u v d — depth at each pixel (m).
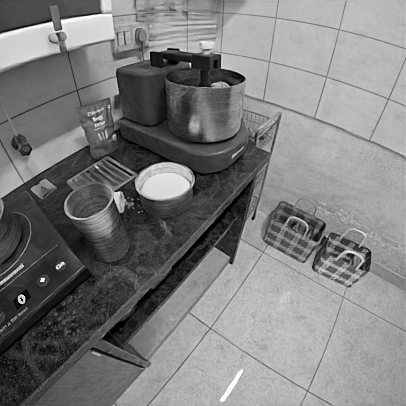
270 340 1.044
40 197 0.604
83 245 0.495
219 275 1.328
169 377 0.911
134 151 0.778
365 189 1.070
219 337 1.062
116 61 0.733
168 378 0.907
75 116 0.711
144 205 0.552
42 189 0.627
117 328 0.690
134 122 0.761
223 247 1.319
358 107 0.872
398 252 1.104
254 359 0.976
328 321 1.095
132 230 0.533
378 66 0.721
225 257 1.331
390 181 0.952
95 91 0.729
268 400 0.829
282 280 1.298
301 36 0.847
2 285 0.343
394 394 0.763
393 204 0.997
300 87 0.998
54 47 0.398
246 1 0.883
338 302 1.173
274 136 1.153
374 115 0.843
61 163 0.729
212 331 1.086
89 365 0.432
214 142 0.666
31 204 0.501
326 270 1.263
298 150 1.219
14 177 0.613
